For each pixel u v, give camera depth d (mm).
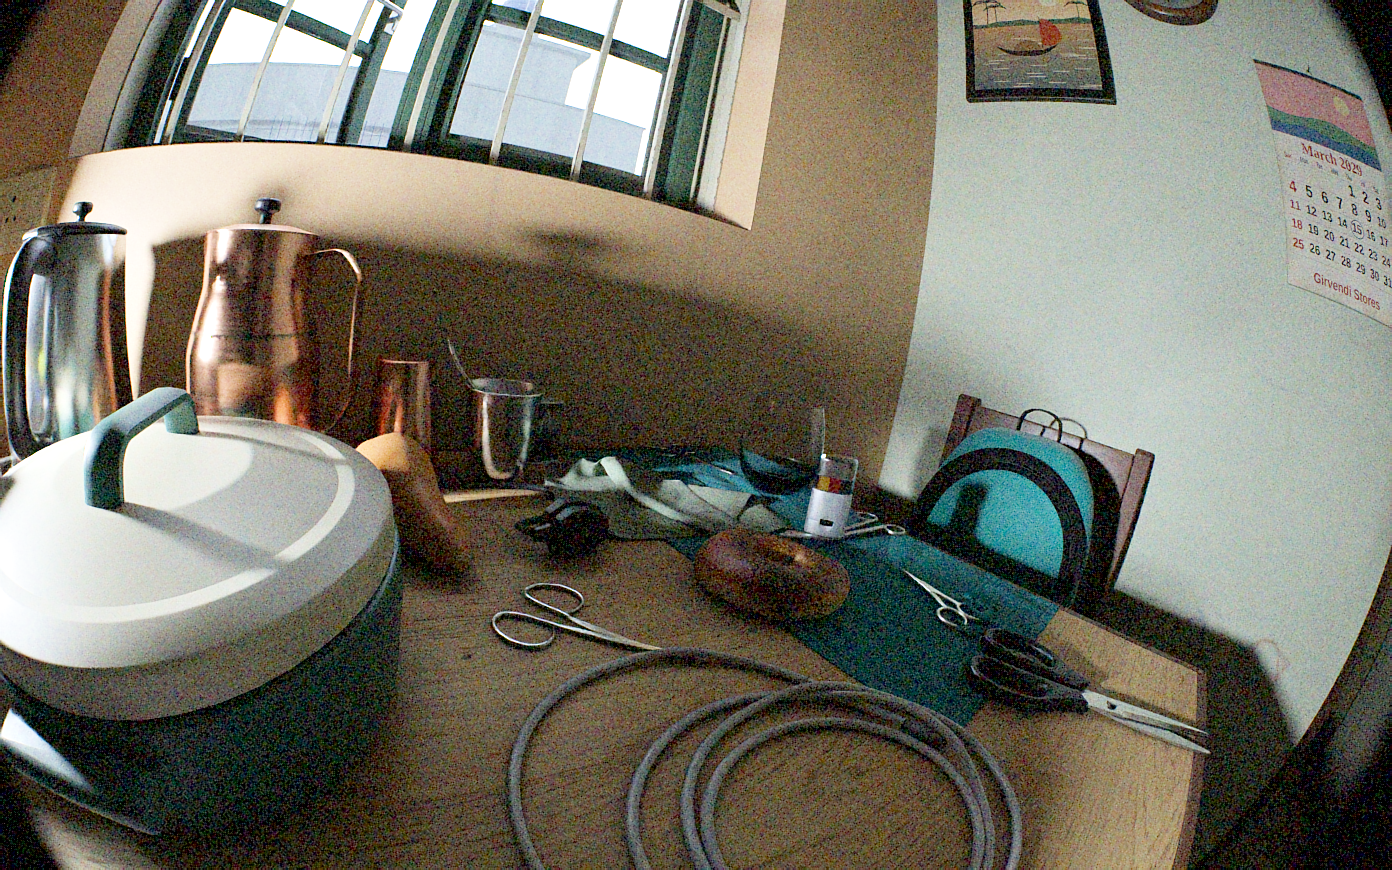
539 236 514
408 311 456
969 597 332
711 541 339
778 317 744
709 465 601
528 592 286
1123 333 613
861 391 913
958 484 633
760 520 456
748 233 672
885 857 127
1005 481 583
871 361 909
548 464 519
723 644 269
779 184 679
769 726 206
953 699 226
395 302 445
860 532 455
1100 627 299
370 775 127
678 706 213
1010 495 577
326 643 112
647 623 279
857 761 183
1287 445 344
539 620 257
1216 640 414
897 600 337
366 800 116
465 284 483
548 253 526
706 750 181
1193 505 499
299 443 193
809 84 660
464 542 282
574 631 254
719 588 309
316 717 99
